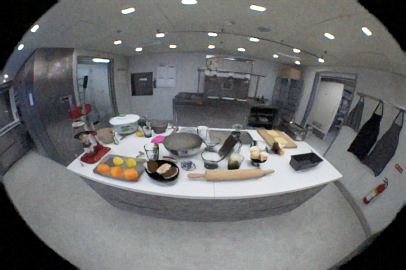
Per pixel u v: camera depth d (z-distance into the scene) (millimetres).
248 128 2817
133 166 591
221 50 2069
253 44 1445
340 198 881
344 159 1153
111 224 635
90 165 519
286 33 803
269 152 817
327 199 951
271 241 597
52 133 847
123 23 634
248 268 313
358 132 944
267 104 2446
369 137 752
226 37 1290
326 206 846
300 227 679
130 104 2951
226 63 2465
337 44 556
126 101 2743
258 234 708
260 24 749
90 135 540
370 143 715
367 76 647
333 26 310
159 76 2590
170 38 1355
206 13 646
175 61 2422
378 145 575
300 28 593
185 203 572
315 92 1974
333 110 2299
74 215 514
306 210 886
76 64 988
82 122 484
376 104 620
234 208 628
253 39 1220
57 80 770
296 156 677
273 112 2628
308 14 323
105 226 582
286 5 316
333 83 2172
